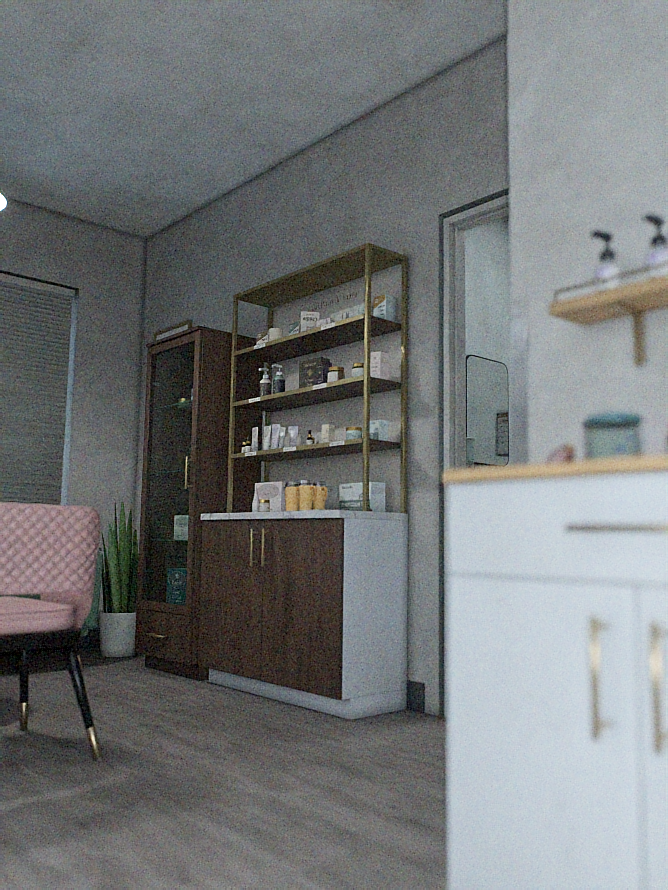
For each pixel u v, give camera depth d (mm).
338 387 3359
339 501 3442
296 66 3339
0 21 3075
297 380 3913
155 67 3361
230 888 1533
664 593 997
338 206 3798
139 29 3111
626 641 1029
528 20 1729
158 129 3872
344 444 3245
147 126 3845
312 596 3112
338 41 3167
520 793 1129
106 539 4949
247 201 4403
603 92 1572
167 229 5083
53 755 2439
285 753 2502
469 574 1255
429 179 3355
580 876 1049
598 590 1065
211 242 4657
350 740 2676
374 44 3183
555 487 1128
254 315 4255
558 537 1118
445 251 3250
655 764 987
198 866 1633
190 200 4683
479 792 1182
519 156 1715
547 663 1114
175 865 1636
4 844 1733
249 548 3458
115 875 1584
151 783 2177
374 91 3516
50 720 2899
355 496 3353
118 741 2617
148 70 3383
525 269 1678
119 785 2155
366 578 3090
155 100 3615
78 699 2414
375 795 2104
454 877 1203
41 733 2707
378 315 3372
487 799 1170
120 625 4428
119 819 1897
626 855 1004
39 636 2327
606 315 1483
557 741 1091
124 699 3292
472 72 3223
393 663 3156
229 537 3582
